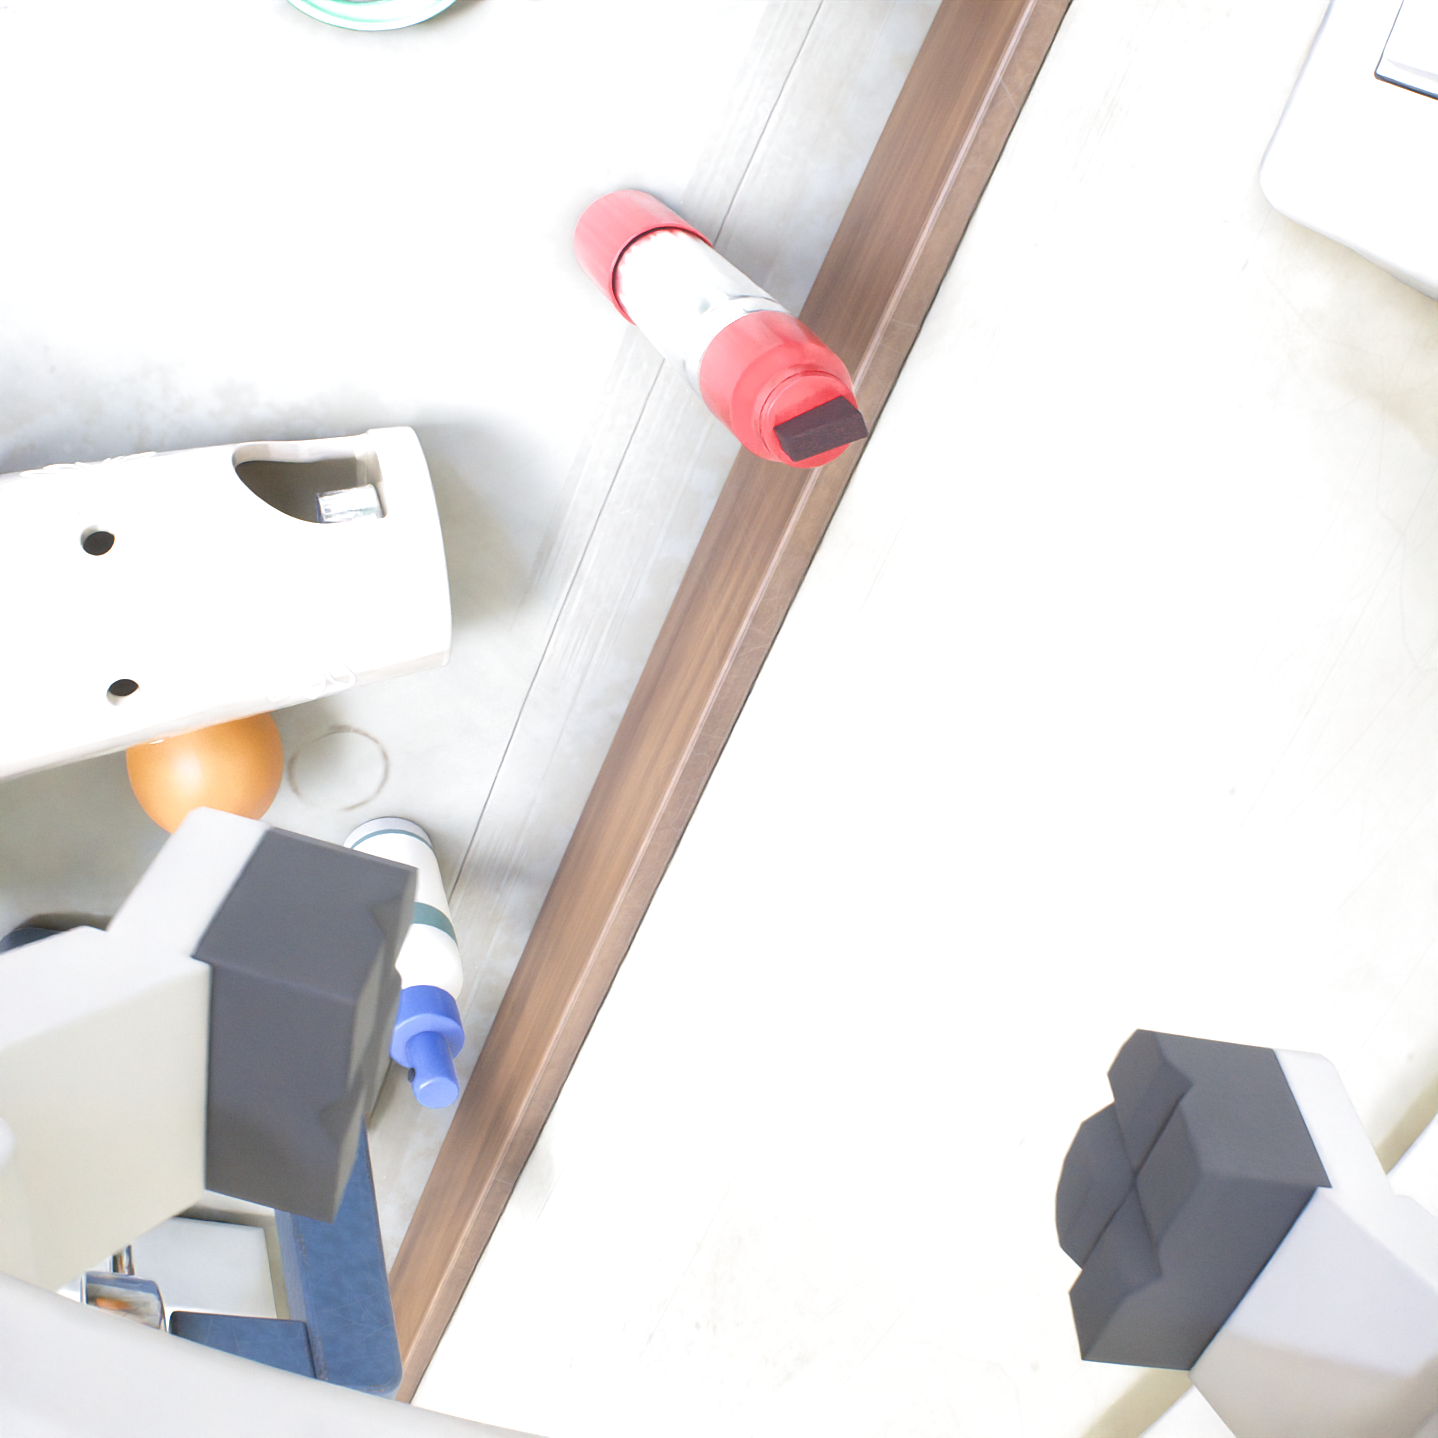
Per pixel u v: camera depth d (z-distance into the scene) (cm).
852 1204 33.2
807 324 40.9
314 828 46.3
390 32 33.6
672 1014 43.4
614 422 41.8
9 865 43.3
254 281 36.2
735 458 43.6
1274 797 24.3
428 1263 55.3
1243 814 24.9
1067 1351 25.5
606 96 36.3
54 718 32.7
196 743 38.3
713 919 42.2
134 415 37.1
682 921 43.9
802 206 39.8
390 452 35.8
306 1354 38.1
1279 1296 7.6
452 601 43.4
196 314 36.1
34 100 31.2
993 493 33.8
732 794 42.6
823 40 37.1
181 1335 36.7
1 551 31.4
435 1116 55.3
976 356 35.4
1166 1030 25.5
